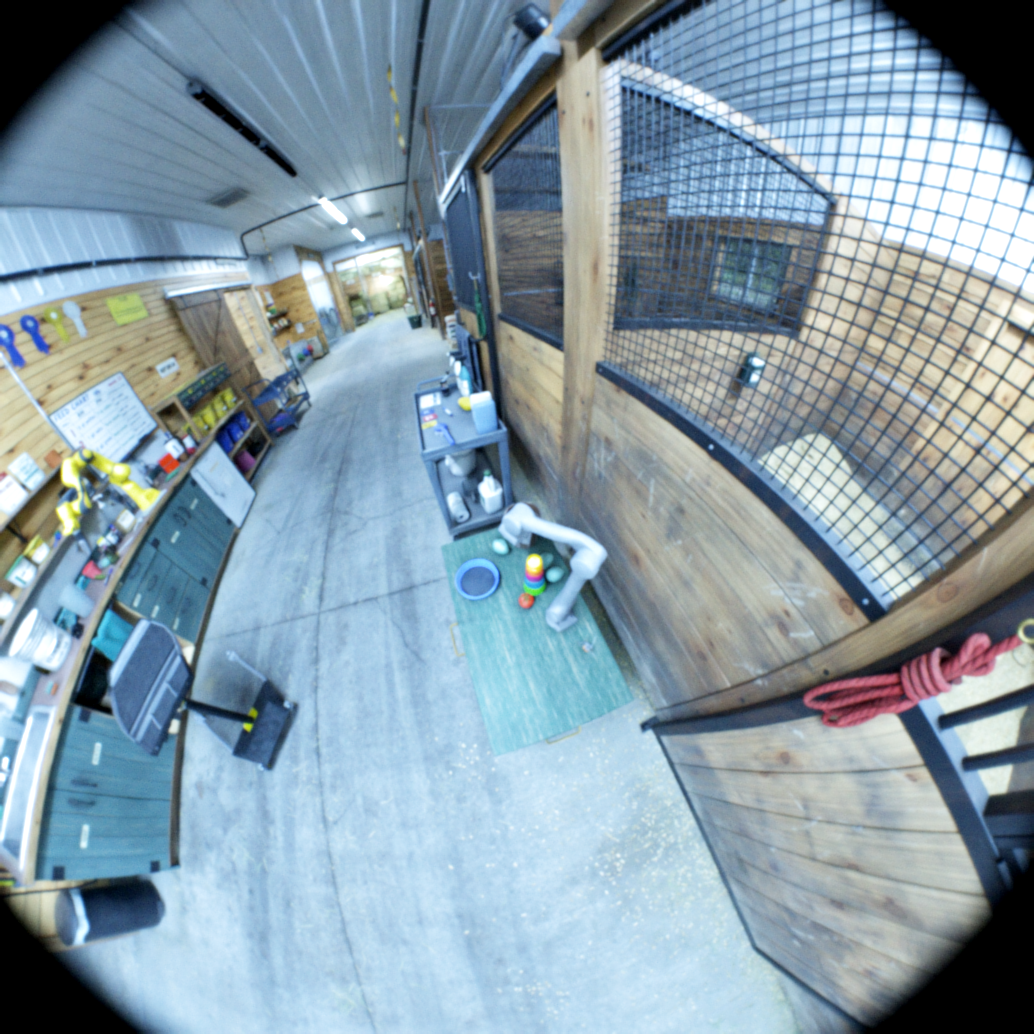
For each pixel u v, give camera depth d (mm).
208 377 2185
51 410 640
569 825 853
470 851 799
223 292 2623
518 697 846
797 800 321
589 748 1083
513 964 418
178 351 1971
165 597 1256
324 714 1238
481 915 588
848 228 650
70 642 547
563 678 874
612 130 392
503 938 509
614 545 1262
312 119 1116
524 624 1023
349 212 4399
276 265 5302
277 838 739
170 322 1787
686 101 345
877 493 1704
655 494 876
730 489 574
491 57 831
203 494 1865
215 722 1117
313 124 1193
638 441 884
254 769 971
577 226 688
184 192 1134
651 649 1123
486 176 1130
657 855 691
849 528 1626
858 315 1162
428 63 822
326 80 716
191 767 884
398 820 890
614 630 1475
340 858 730
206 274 2260
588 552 651
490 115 625
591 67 263
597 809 886
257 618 1658
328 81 734
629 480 1006
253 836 714
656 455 824
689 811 793
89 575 818
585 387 1061
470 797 973
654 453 832
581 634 973
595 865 709
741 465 520
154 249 1298
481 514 1915
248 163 1318
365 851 771
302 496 2582
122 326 1174
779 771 391
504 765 1069
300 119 1049
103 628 710
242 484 2467
